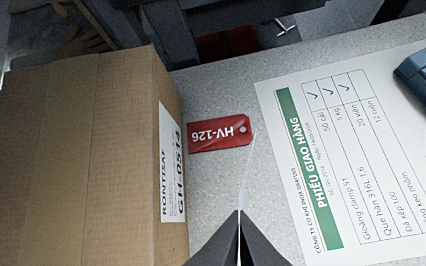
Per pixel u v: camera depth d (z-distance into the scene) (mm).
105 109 201
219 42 844
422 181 237
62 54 688
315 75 291
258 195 257
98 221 171
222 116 292
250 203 255
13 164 197
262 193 257
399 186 239
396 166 245
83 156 189
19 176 192
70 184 183
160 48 1091
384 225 230
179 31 356
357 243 228
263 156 269
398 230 227
